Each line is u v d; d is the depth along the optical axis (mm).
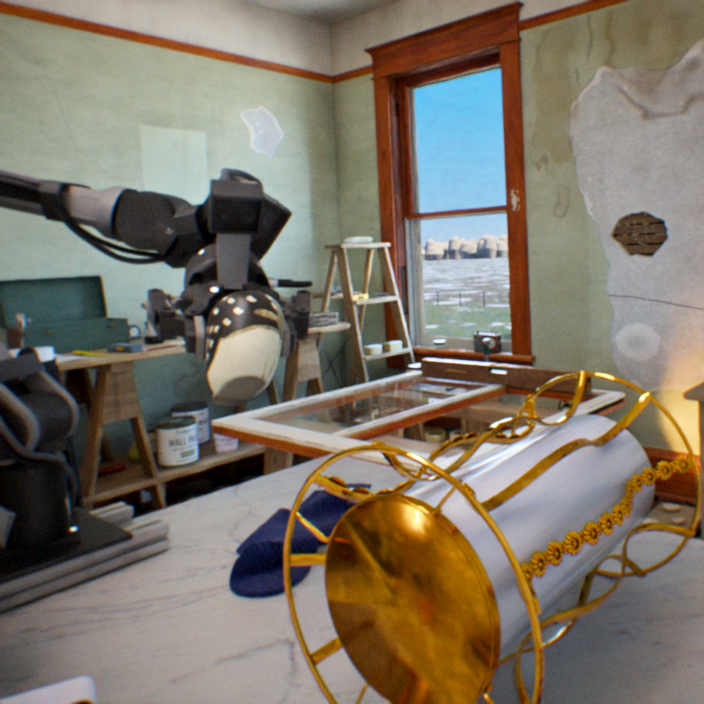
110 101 3284
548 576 454
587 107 3263
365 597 440
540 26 3395
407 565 418
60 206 667
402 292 4190
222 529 815
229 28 3789
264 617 610
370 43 4137
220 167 3740
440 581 403
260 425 1737
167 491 3456
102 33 3250
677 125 2995
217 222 577
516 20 3456
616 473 569
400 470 435
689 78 2953
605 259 3249
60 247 3106
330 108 4351
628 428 3228
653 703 474
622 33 3130
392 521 423
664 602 606
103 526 744
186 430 2977
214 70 3716
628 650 537
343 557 450
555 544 445
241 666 538
